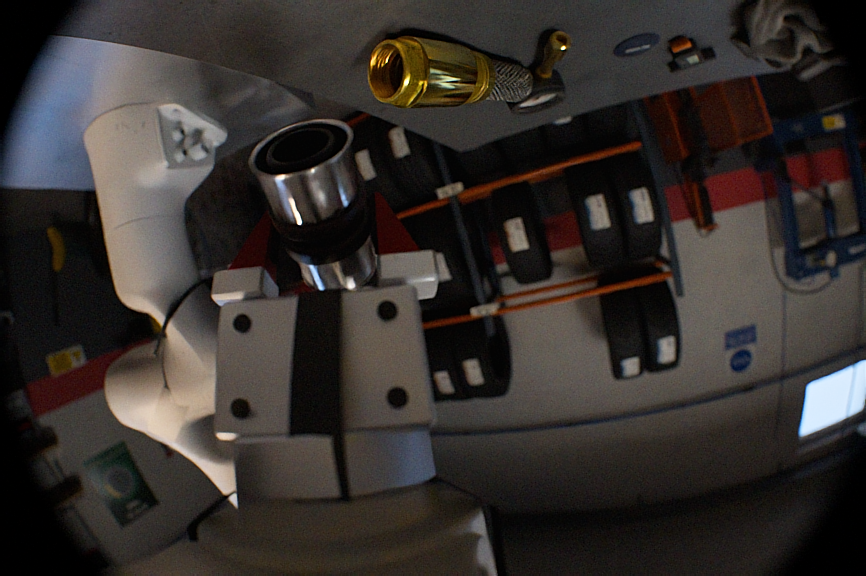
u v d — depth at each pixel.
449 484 0.086
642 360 1.577
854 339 1.405
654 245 1.527
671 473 2.195
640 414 2.174
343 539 0.060
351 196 0.116
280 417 0.084
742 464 1.932
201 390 0.305
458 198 1.899
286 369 0.090
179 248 0.328
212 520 0.068
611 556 2.101
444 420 2.871
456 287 1.941
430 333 2.107
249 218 1.660
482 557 0.057
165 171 0.309
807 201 1.484
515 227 1.680
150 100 0.278
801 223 1.534
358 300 0.102
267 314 0.097
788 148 1.317
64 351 1.449
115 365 0.291
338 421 0.075
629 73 0.322
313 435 0.072
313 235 0.113
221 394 0.084
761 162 1.402
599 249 1.595
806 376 1.639
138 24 0.086
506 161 1.959
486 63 0.210
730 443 1.964
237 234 1.544
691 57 0.246
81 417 1.438
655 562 1.839
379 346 0.097
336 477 0.067
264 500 0.065
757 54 0.206
